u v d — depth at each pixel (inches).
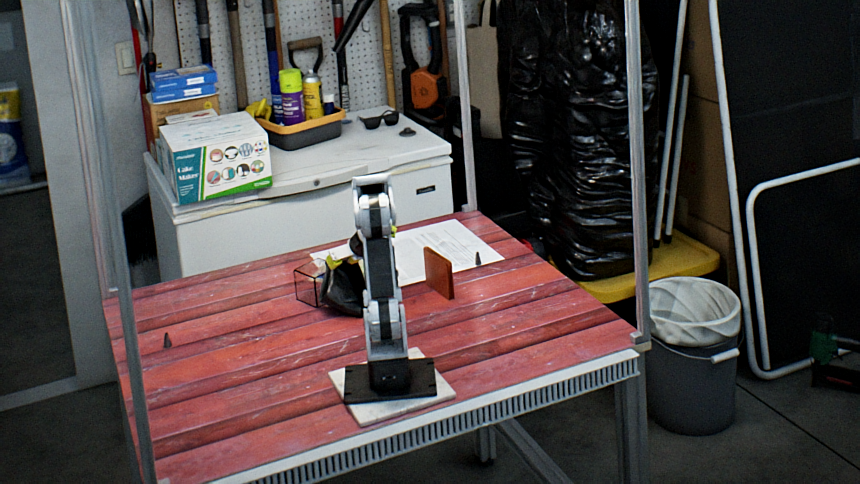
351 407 73.87
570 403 124.64
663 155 132.56
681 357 114.33
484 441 113.01
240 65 136.38
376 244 76.58
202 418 74.68
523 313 86.71
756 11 125.30
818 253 127.65
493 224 106.08
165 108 121.89
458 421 73.20
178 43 134.91
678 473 110.13
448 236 103.88
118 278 63.10
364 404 74.12
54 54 129.08
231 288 95.76
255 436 71.95
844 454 111.18
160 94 121.55
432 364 78.21
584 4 120.55
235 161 110.35
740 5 124.17
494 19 151.68
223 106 138.37
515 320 85.62
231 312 90.94
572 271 125.24
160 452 70.92
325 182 114.85
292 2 140.47
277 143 125.07
